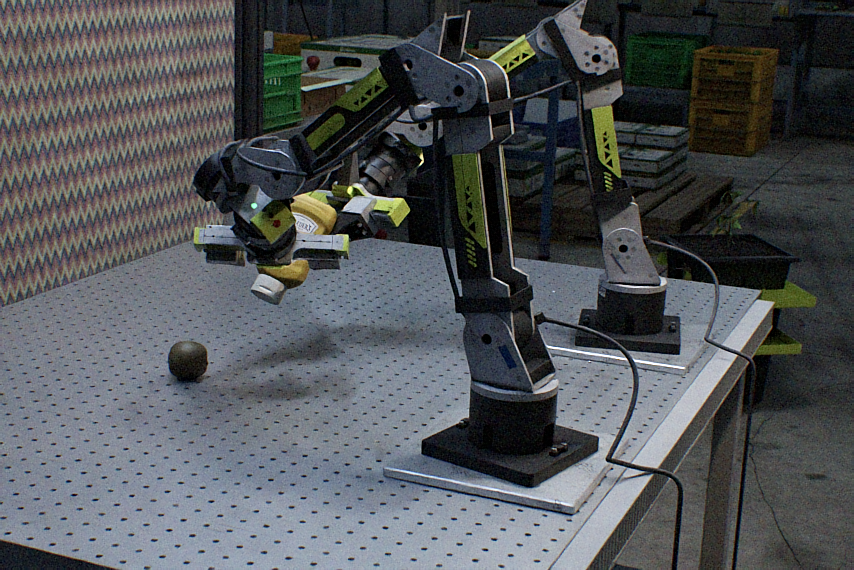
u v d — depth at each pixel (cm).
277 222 155.2
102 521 131.8
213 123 247.1
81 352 181.4
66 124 208.4
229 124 252.3
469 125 140.9
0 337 186.4
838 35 1016.1
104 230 221.0
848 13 848.8
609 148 184.2
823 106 1028.6
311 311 204.2
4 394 164.9
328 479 143.6
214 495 138.6
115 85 218.5
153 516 133.3
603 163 184.8
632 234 187.0
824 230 633.6
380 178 184.6
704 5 885.2
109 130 218.6
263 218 154.8
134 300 207.0
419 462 146.1
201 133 243.9
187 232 244.0
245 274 223.6
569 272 232.8
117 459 146.7
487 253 142.7
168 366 177.2
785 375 424.0
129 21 219.7
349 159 183.0
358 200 181.8
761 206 683.5
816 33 1021.8
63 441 151.1
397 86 142.6
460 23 143.8
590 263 555.2
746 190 724.1
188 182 242.1
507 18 1109.8
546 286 223.3
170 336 189.7
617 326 189.5
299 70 307.6
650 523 315.1
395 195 452.2
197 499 137.5
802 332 470.4
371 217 180.9
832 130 957.9
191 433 154.8
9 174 197.9
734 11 858.7
